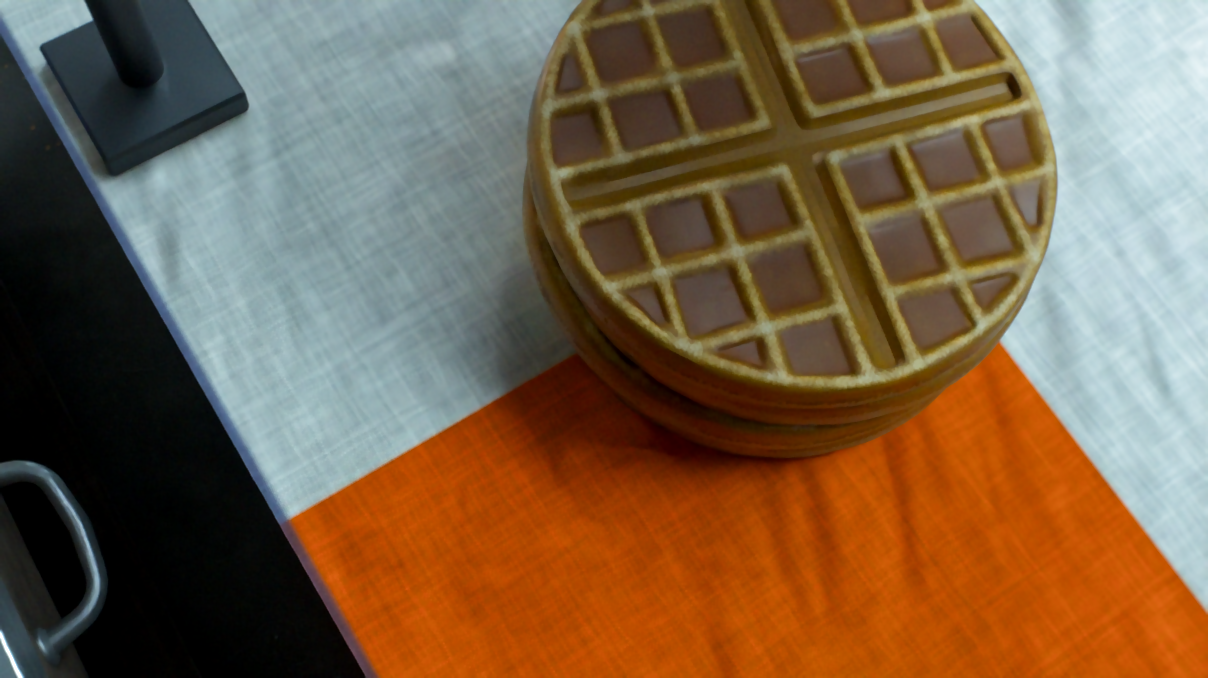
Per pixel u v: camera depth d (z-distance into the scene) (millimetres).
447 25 460
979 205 365
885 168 367
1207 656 400
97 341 1352
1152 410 426
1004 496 414
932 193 364
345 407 412
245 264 426
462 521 402
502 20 462
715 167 367
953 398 424
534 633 392
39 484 584
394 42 457
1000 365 429
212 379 412
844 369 346
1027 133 373
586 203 360
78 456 1170
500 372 418
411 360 418
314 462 405
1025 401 425
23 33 450
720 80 374
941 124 371
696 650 392
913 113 377
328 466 405
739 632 395
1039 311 436
